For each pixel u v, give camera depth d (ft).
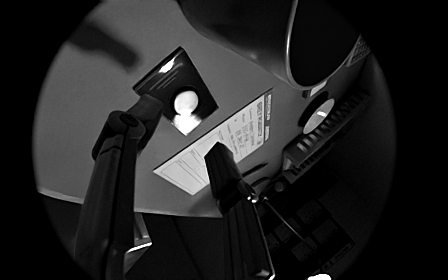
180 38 0.400
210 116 0.670
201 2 0.267
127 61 0.369
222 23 0.256
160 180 0.791
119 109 0.441
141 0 0.295
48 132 0.359
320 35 0.320
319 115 1.364
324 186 3.375
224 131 0.789
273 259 3.039
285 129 1.231
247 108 0.762
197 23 0.337
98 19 0.275
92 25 0.276
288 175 2.176
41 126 0.336
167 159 0.710
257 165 1.458
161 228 4.521
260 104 0.799
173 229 4.374
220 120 0.724
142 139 0.186
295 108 1.072
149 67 0.409
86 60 0.316
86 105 0.381
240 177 0.254
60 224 0.548
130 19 0.311
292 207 3.231
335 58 0.299
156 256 4.216
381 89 1.338
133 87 0.422
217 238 3.721
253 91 0.710
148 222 4.746
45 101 0.309
